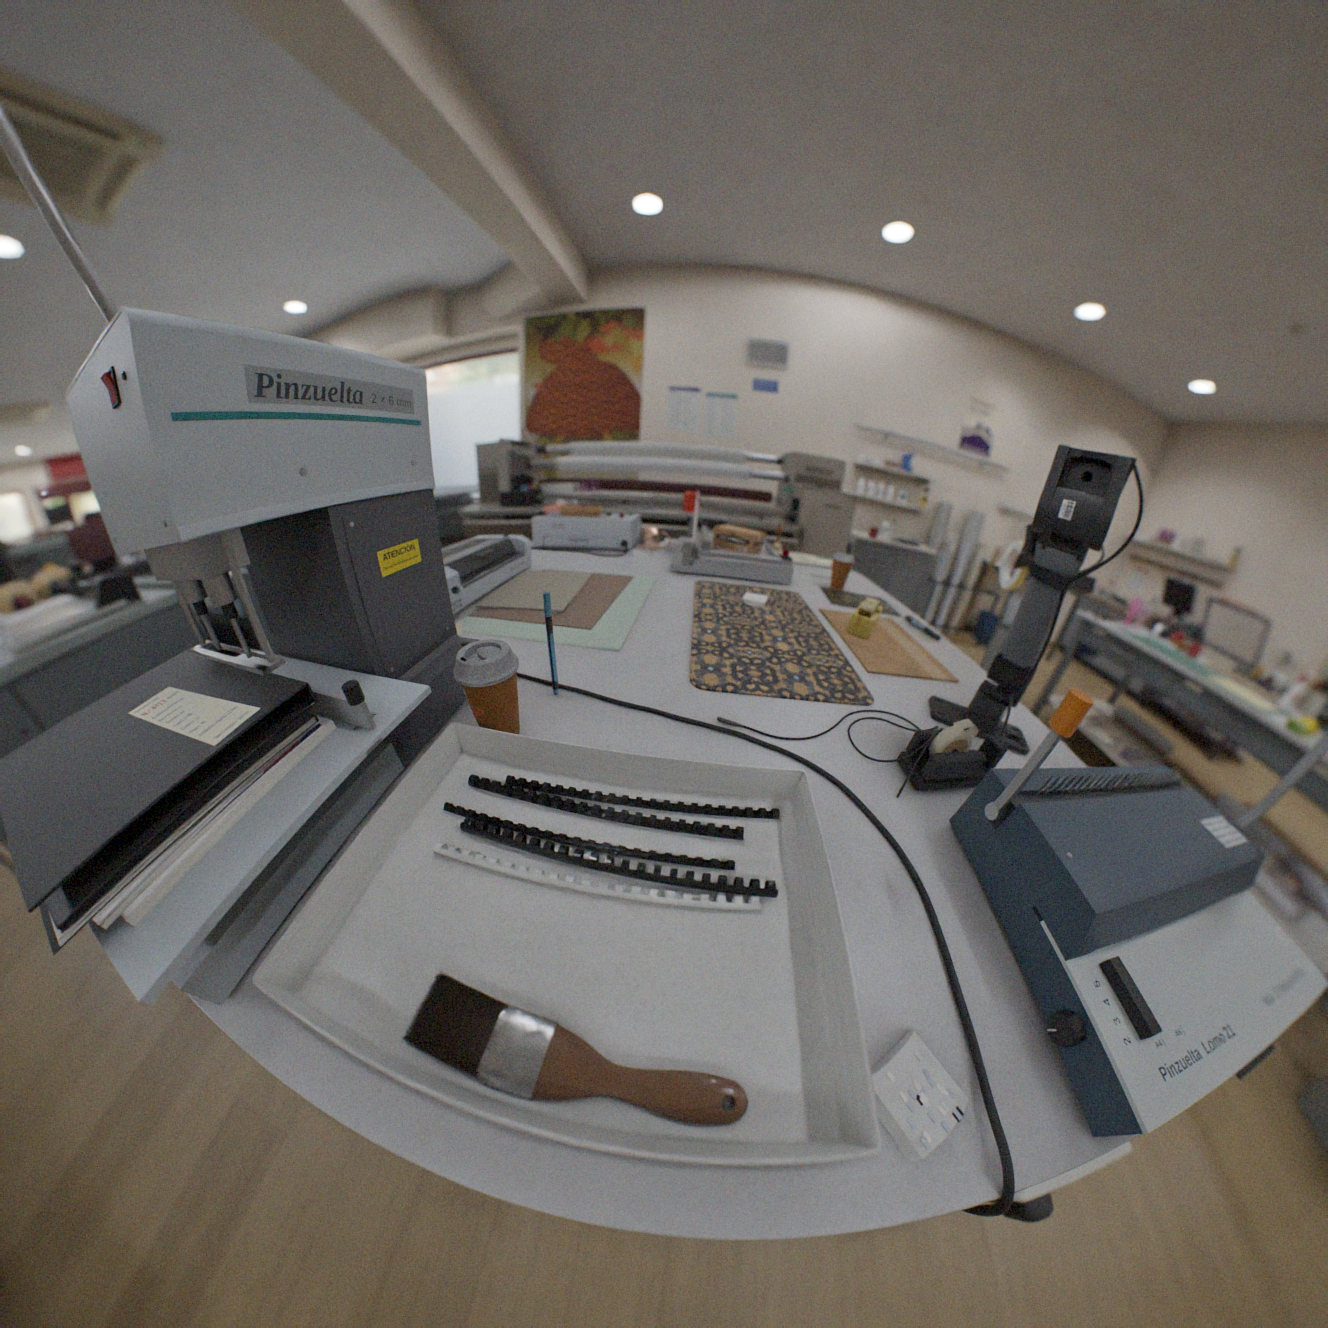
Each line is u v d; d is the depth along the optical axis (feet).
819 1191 0.250
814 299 6.978
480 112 1.995
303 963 0.490
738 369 8.440
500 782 1.126
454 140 2.067
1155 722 5.664
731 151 3.060
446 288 7.351
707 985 0.637
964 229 3.303
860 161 2.695
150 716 0.518
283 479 0.635
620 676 1.846
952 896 0.769
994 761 1.127
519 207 3.741
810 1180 0.270
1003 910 0.650
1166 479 5.794
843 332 7.322
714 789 1.172
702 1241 0.778
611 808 1.058
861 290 6.547
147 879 0.292
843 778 1.249
